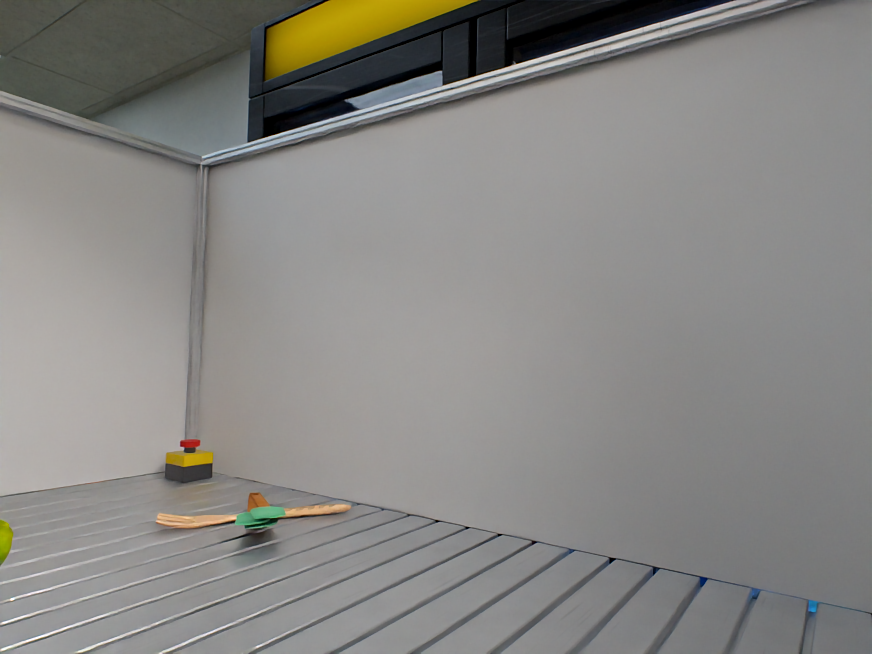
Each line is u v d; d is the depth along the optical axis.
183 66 3.468
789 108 0.716
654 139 0.806
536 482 0.878
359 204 1.110
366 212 1.099
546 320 0.882
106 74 3.607
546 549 0.838
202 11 2.912
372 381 1.069
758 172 0.731
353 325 1.103
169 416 1.326
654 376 0.789
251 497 1.041
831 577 0.668
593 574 0.759
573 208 0.867
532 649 0.548
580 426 0.844
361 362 1.087
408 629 0.582
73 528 0.884
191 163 1.367
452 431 0.966
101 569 0.722
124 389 1.244
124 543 0.821
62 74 3.621
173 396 1.334
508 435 0.908
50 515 0.949
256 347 1.258
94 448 1.194
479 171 0.963
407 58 1.185
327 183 1.162
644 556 0.785
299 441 1.169
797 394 0.696
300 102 1.361
